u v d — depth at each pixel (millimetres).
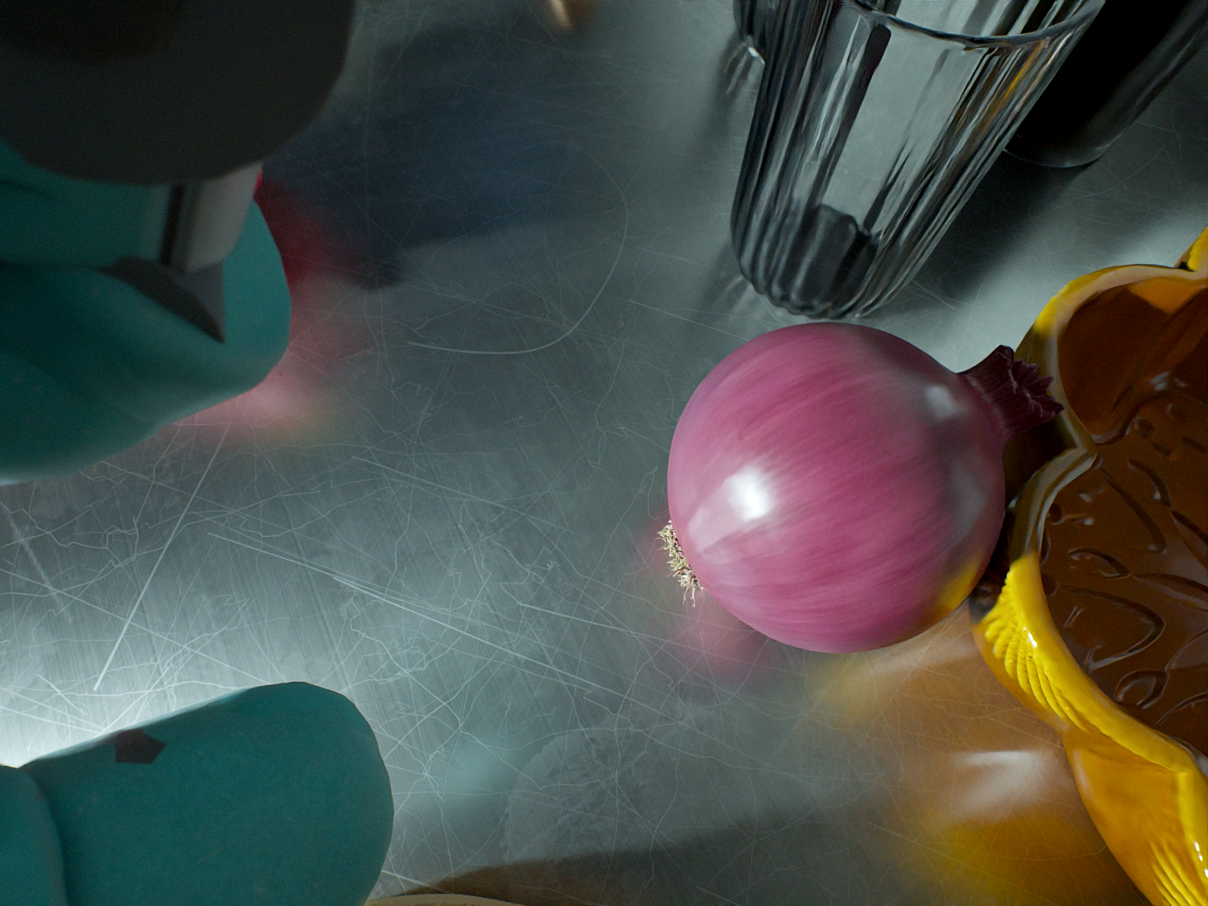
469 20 272
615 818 165
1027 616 129
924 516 121
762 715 175
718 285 226
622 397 209
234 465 196
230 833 55
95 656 175
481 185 239
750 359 141
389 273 223
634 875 160
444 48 265
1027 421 143
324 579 184
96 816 51
